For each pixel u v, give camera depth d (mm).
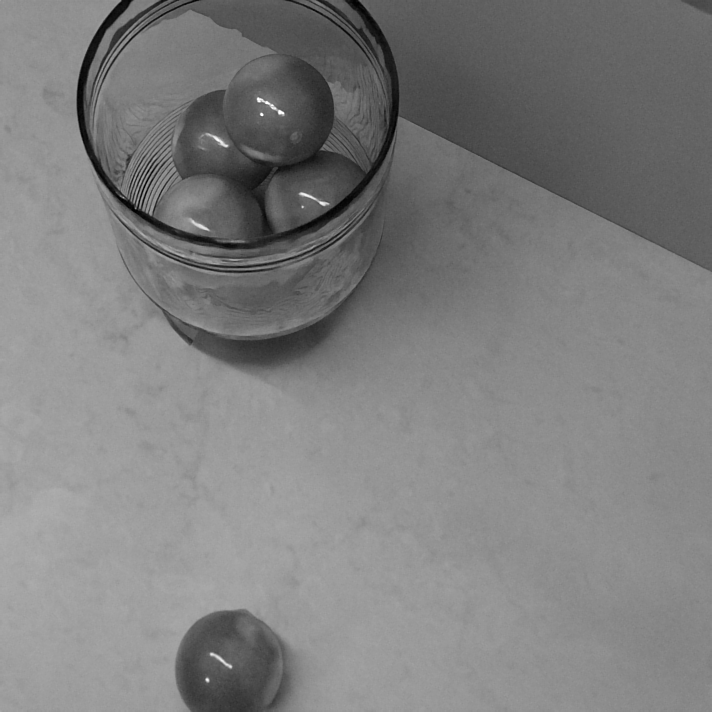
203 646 809
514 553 874
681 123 811
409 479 892
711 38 733
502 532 879
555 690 846
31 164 971
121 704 848
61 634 863
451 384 912
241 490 891
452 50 872
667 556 872
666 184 874
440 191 959
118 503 890
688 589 865
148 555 878
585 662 851
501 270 939
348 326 927
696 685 846
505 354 919
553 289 933
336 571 873
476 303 931
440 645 856
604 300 930
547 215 952
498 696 846
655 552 873
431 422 904
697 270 936
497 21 821
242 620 820
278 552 877
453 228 950
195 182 794
